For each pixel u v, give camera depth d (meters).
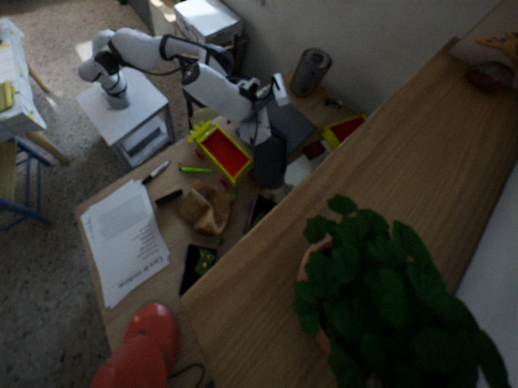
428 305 0.164
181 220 0.862
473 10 0.723
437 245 0.328
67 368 1.072
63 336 1.137
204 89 0.545
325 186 0.377
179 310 0.706
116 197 0.905
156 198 0.909
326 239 0.261
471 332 0.182
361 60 1.094
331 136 1.012
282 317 0.277
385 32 0.958
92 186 1.592
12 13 2.889
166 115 1.468
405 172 0.395
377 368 0.158
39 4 3.037
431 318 0.168
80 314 1.188
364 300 0.180
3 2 3.045
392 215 0.352
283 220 0.343
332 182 0.381
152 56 0.716
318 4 1.163
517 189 0.359
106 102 1.365
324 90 1.292
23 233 1.406
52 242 1.381
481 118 0.472
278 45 1.530
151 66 0.741
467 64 0.577
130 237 0.822
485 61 0.550
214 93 0.551
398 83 0.997
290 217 0.346
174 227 0.847
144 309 0.695
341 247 0.201
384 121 0.461
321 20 1.186
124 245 0.806
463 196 0.372
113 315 0.696
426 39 0.853
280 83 0.572
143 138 1.579
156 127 1.637
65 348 1.112
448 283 0.302
